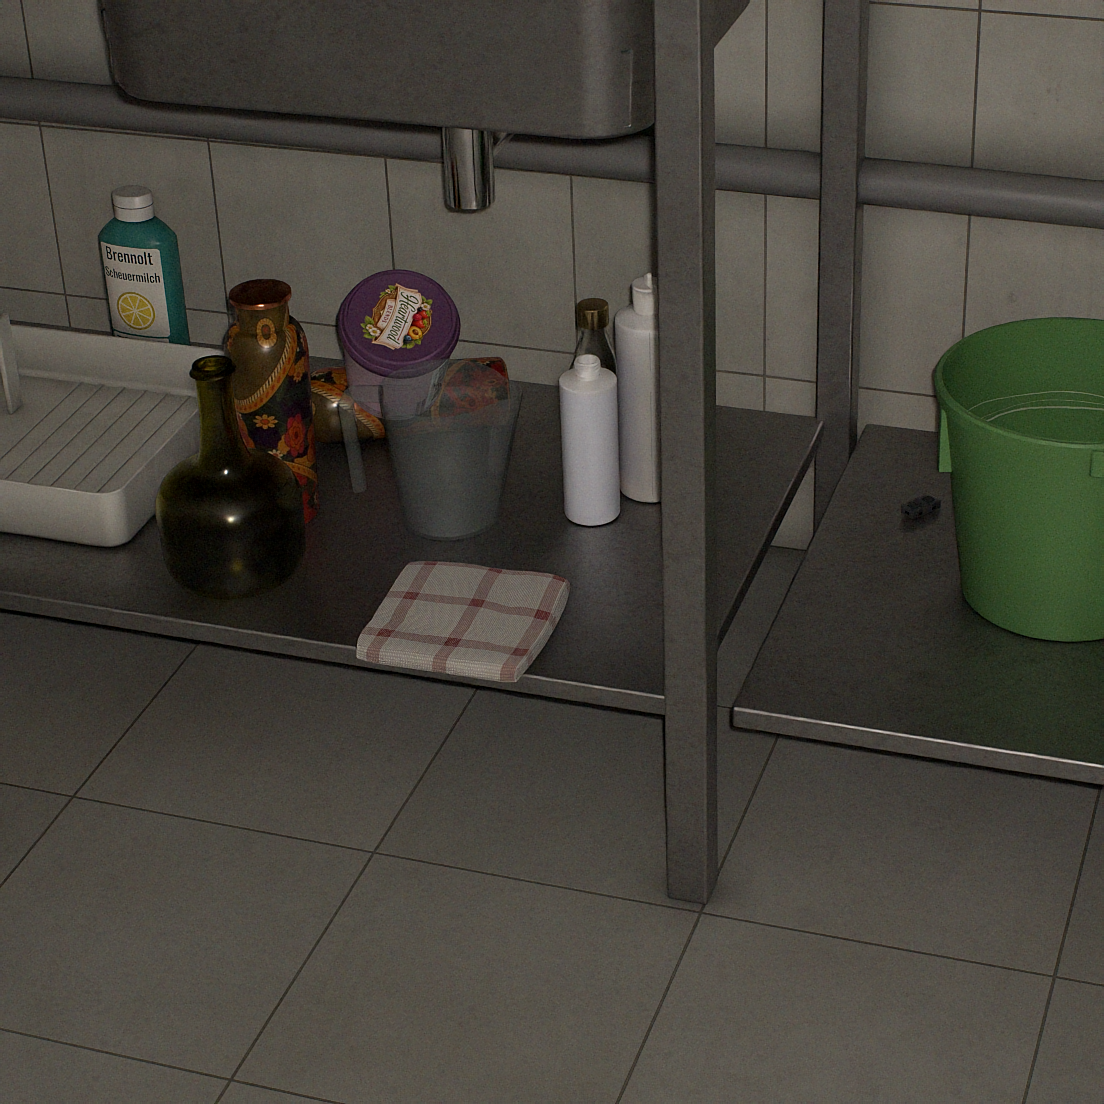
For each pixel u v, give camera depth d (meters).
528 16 1.808
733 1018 1.969
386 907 2.104
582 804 2.219
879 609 2.129
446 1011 1.988
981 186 2.260
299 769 2.281
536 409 2.469
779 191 2.327
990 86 2.260
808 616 2.123
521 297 2.537
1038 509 1.994
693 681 1.975
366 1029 1.973
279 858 2.168
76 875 2.157
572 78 1.825
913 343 2.419
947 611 2.122
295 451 2.239
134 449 2.413
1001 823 2.172
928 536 2.230
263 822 2.214
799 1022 1.962
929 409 2.450
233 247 2.620
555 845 2.170
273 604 2.172
